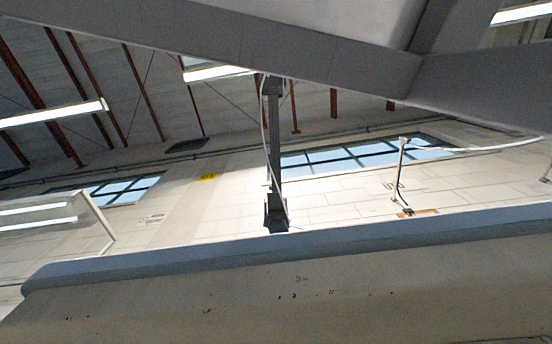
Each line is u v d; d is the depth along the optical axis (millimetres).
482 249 289
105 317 296
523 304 271
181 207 2092
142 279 342
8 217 1592
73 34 4148
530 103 72
